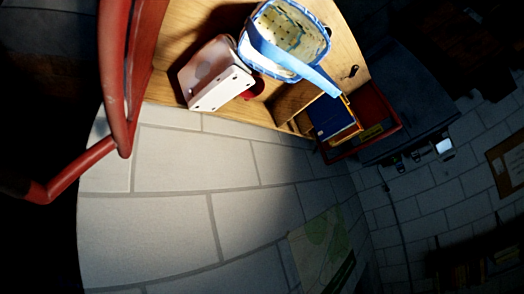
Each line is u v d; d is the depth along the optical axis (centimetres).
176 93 31.0
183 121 47.0
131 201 26.7
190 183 40.1
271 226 52.3
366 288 88.6
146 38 14.1
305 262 53.4
